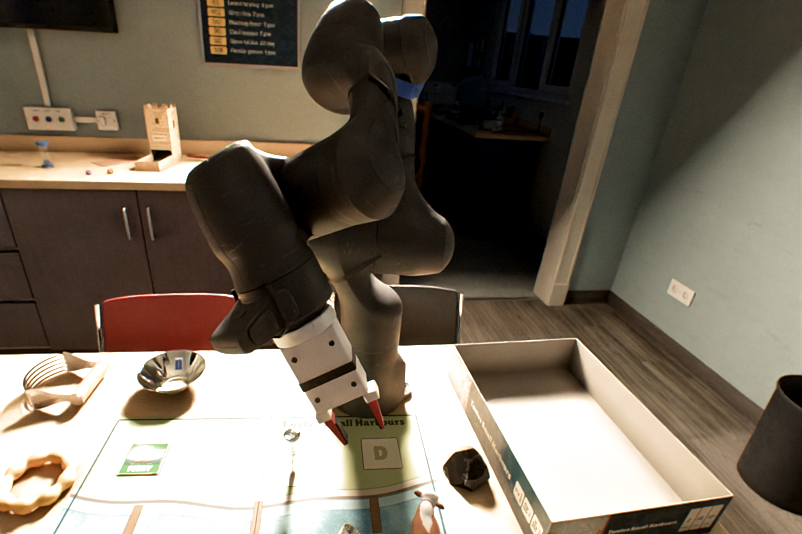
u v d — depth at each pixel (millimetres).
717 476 1633
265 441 739
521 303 2797
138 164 1743
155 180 1642
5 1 1689
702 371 2145
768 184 1829
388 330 745
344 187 399
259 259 400
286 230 411
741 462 1642
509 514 645
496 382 919
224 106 2038
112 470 665
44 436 717
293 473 681
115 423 750
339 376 455
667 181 2364
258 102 2051
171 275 1830
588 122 2354
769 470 1515
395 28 679
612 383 832
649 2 2050
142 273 1809
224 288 1890
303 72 578
